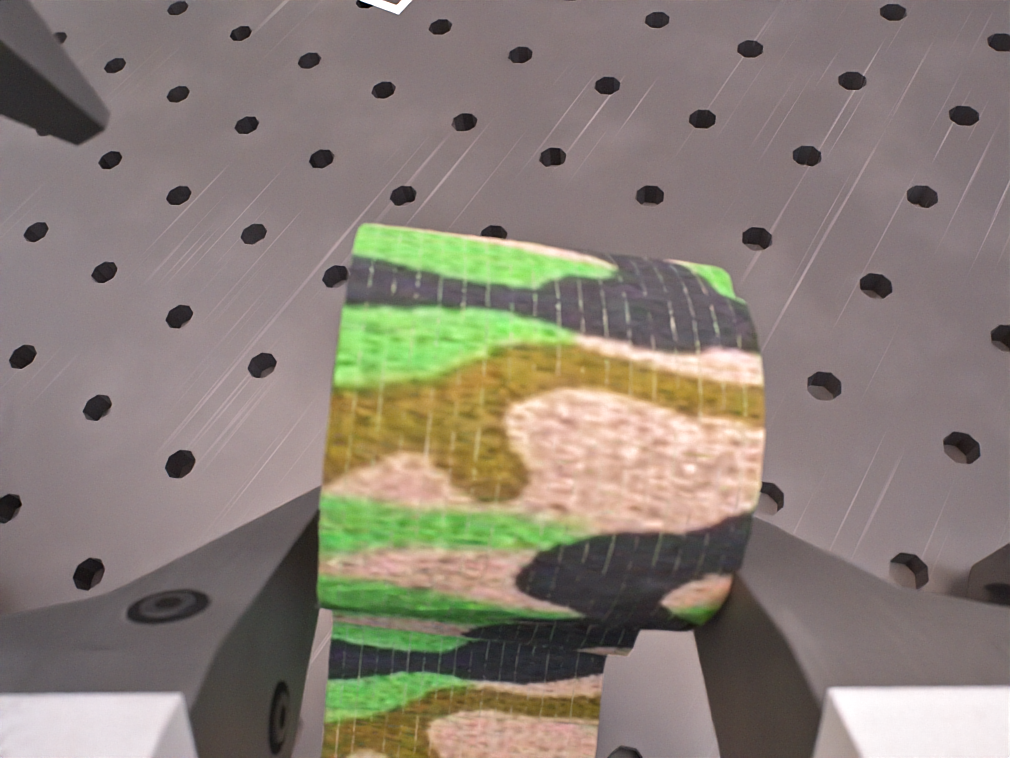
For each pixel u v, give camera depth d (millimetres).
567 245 346
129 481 318
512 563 91
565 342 90
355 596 95
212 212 380
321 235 365
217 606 85
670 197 351
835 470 285
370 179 377
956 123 364
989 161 340
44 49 84
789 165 351
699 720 253
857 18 388
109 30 455
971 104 355
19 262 380
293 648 102
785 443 292
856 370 302
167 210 384
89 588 309
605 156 367
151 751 62
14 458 329
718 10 402
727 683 97
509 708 144
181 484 314
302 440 317
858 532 274
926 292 314
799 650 75
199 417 328
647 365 91
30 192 401
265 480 311
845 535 274
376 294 90
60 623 81
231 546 102
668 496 89
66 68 86
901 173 342
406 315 89
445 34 419
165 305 357
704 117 377
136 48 444
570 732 146
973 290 312
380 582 93
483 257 98
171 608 83
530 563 91
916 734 63
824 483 284
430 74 406
